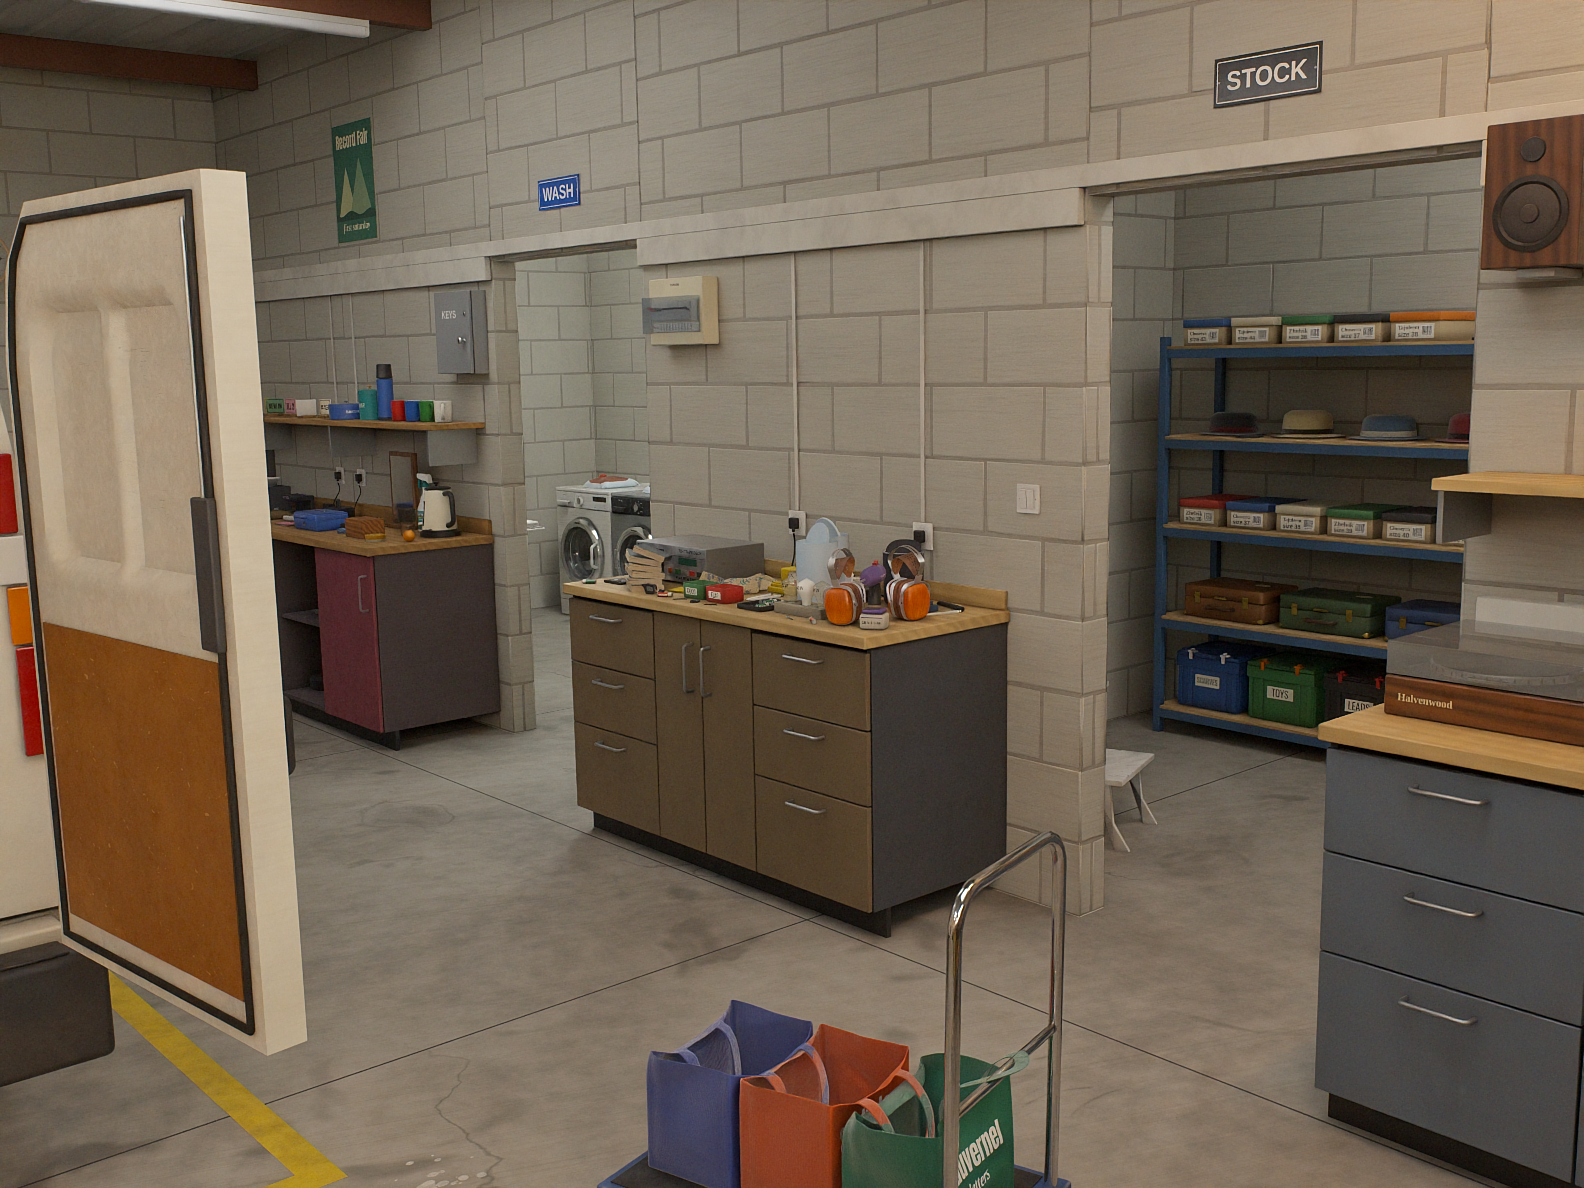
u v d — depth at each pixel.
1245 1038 3.776
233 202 2.297
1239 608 6.497
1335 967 3.252
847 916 4.586
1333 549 6.063
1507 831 2.940
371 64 7.261
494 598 6.963
